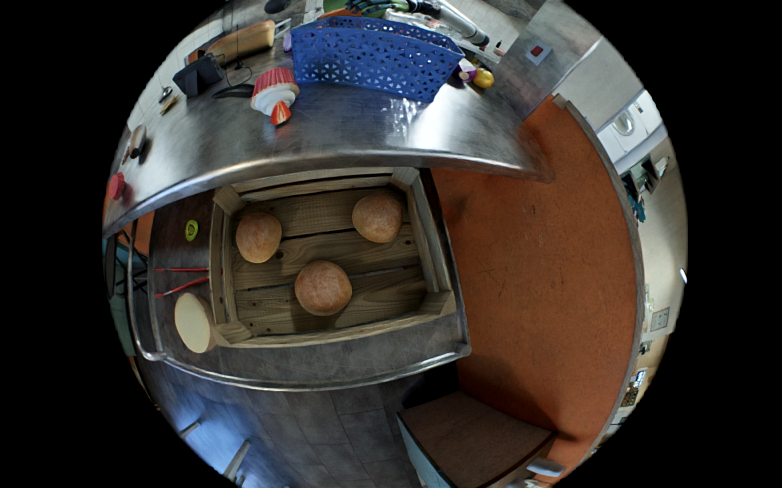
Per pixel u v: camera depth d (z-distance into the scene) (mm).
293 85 162
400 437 832
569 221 394
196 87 146
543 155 351
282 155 184
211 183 167
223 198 234
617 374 128
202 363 186
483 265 803
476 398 793
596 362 233
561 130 344
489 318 766
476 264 850
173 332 172
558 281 440
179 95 141
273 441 566
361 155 217
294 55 178
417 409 831
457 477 224
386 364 303
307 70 205
